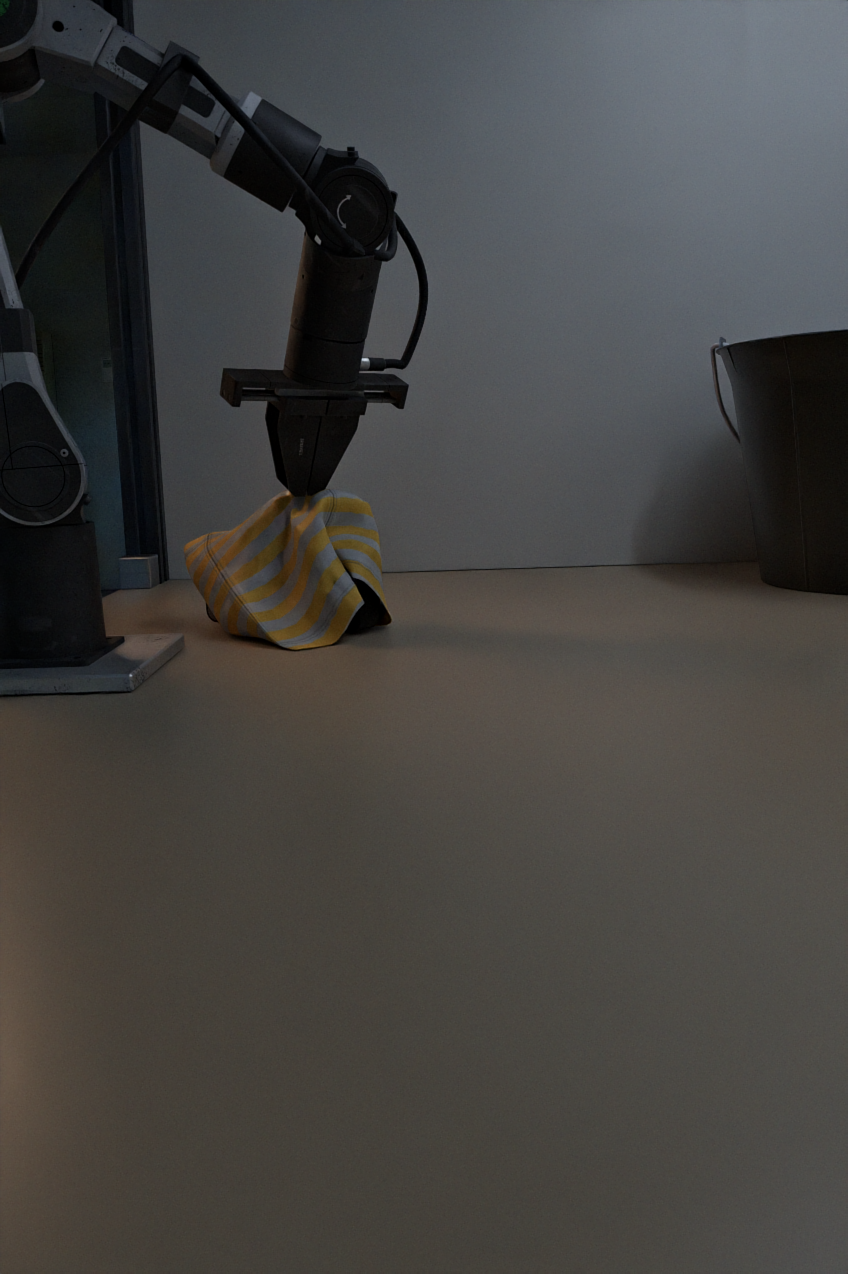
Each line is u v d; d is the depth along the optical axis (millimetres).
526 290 1162
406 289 1160
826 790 408
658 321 1170
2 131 645
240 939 297
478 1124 210
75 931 304
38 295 4470
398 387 793
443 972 274
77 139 4180
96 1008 260
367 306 724
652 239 1153
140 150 1124
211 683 642
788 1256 171
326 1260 175
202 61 1113
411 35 1111
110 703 596
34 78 655
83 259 4444
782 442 931
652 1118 210
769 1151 198
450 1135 207
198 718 555
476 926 301
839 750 460
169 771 461
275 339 1167
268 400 744
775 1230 177
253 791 430
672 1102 215
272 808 408
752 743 476
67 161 4370
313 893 327
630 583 1054
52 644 656
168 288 1155
